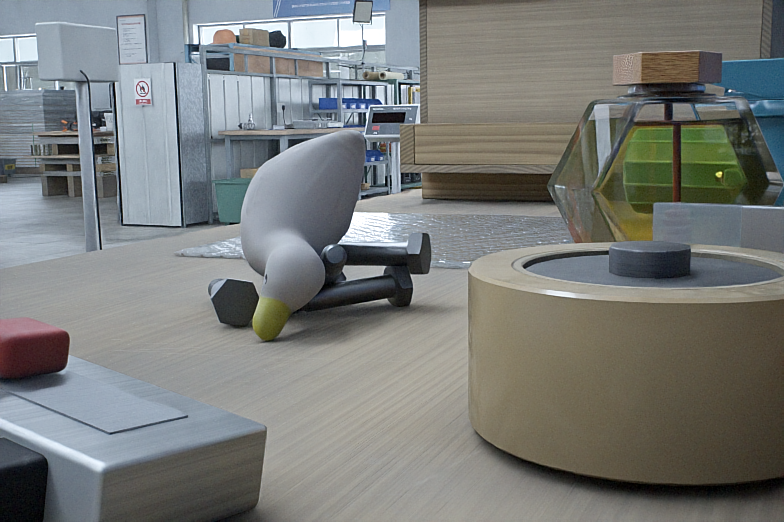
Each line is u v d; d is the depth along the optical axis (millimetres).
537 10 1014
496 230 820
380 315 476
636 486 253
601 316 241
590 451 248
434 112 1075
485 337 272
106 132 11347
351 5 15211
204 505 225
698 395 238
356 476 263
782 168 766
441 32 1059
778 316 239
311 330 445
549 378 252
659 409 240
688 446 240
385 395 339
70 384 249
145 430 223
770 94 754
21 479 202
